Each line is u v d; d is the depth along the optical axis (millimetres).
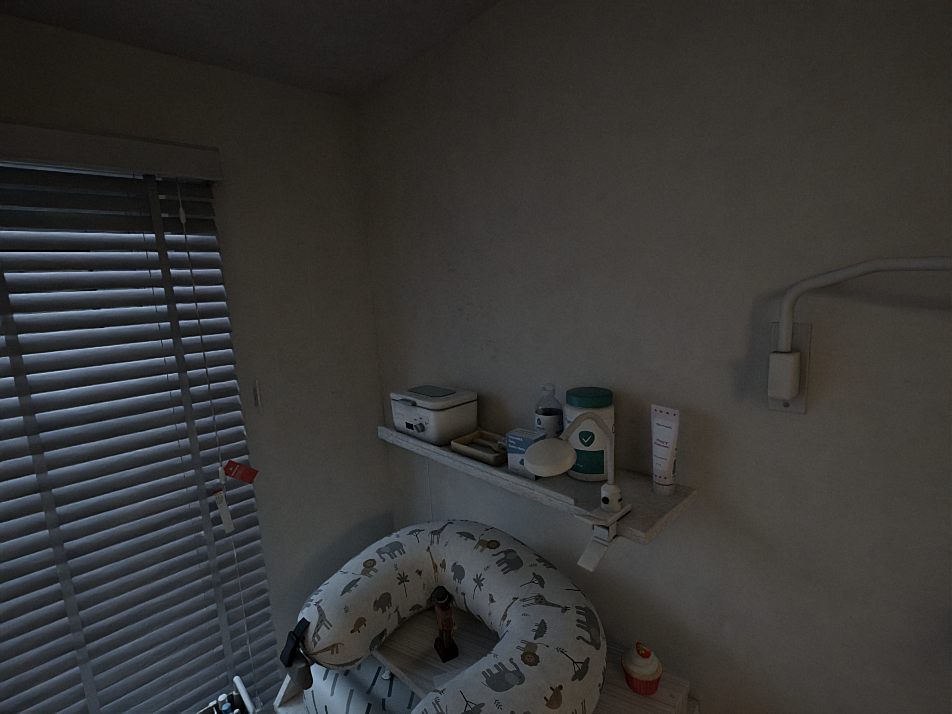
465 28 1071
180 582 1186
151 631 1147
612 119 840
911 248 576
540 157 970
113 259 1046
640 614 958
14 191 937
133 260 1070
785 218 668
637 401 889
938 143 545
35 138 904
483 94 1061
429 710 660
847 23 588
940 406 578
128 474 1102
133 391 1086
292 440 1415
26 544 984
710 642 853
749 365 733
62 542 1014
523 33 954
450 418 1108
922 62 545
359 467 1585
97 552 1076
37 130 905
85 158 957
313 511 1482
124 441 1089
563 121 916
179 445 1166
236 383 1252
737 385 751
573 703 675
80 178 999
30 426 963
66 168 1016
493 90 1037
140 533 1115
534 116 966
